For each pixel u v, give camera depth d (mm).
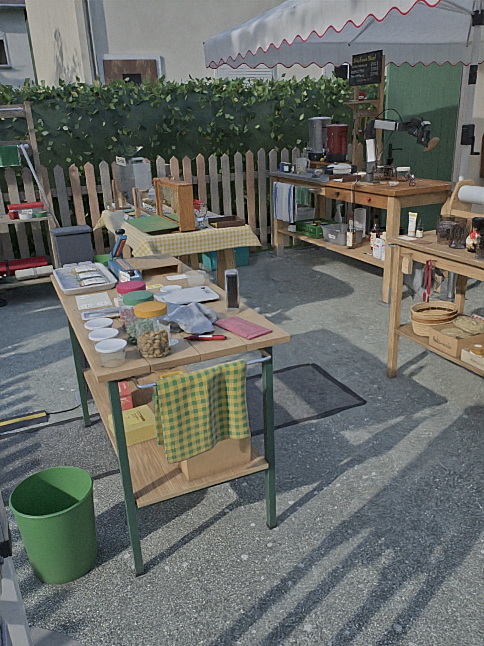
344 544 1918
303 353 3465
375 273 5098
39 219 4476
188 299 2017
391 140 5904
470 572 1778
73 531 1747
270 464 1905
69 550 1762
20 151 4647
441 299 4308
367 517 2040
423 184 4147
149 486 1791
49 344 3800
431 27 4871
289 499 2155
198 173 5424
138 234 3401
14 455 2529
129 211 4211
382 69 4676
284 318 4077
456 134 6170
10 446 2602
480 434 2522
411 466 2319
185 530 2019
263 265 5553
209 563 1864
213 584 1779
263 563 1853
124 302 1638
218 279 3943
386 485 2209
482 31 5057
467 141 3870
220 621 1647
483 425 2592
